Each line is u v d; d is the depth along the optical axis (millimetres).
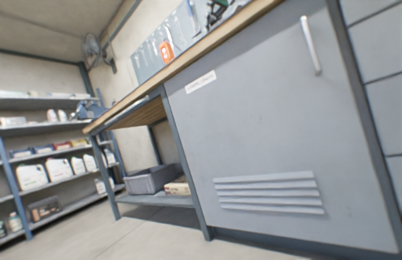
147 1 1587
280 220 539
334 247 506
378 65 350
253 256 601
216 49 559
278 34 446
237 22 478
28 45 1994
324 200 455
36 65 2162
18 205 1487
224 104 580
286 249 590
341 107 398
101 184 2100
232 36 520
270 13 448
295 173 485
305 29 377
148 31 1654
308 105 436
